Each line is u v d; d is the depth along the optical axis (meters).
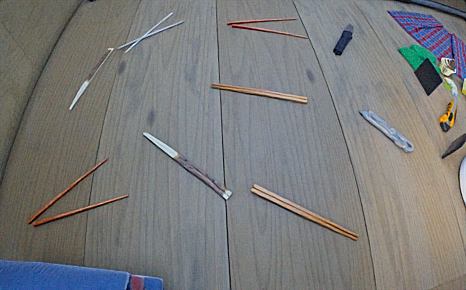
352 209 0.459
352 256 0.417
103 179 0.479
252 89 0.581
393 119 0.564
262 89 0.591
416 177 0.491
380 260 0.410
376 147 0.525
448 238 0.421
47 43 0.642
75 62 0.640
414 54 0.656
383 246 0.423
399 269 0.400
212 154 0.510
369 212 0.456
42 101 0.574
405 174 0.494
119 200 0.461
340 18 0.760
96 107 0.563
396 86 0.619
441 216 0.446
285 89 0.593
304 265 0.412
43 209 0.436
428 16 0.849
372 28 0.748
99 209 0.450
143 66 0.625
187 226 0.443
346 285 0.392
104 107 0.563
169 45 0.663
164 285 0.393
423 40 0.745
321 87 0.601
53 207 0.446
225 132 0.534
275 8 0.764
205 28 0.701
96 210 0.449
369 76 0.630
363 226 0.443
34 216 0.427
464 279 0.375
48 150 0.507
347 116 0.562
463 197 0.457
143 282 0.292
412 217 0.448
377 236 0.433
